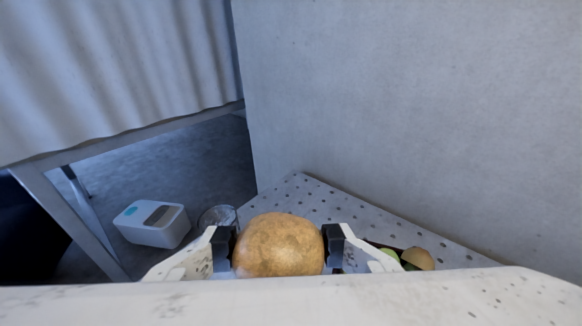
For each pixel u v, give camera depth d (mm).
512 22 314
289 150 783
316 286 62
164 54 772
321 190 646
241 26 672
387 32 423
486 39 339
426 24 379
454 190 470
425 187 510
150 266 1210
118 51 670
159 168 2112
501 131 375
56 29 552
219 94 991
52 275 1166
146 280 72
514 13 309
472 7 334
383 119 505
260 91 746
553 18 289
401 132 490
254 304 56
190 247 91
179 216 1299
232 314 53
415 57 411
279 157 842
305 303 57
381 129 519
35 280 995
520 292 62
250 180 1925
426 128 453
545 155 352
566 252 388
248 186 1848
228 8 911
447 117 419
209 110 1019
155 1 697
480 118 387
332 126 610
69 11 568
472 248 499
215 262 99
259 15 608
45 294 57
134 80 730
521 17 306
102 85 670
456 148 432
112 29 644
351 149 602
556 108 322
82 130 676
